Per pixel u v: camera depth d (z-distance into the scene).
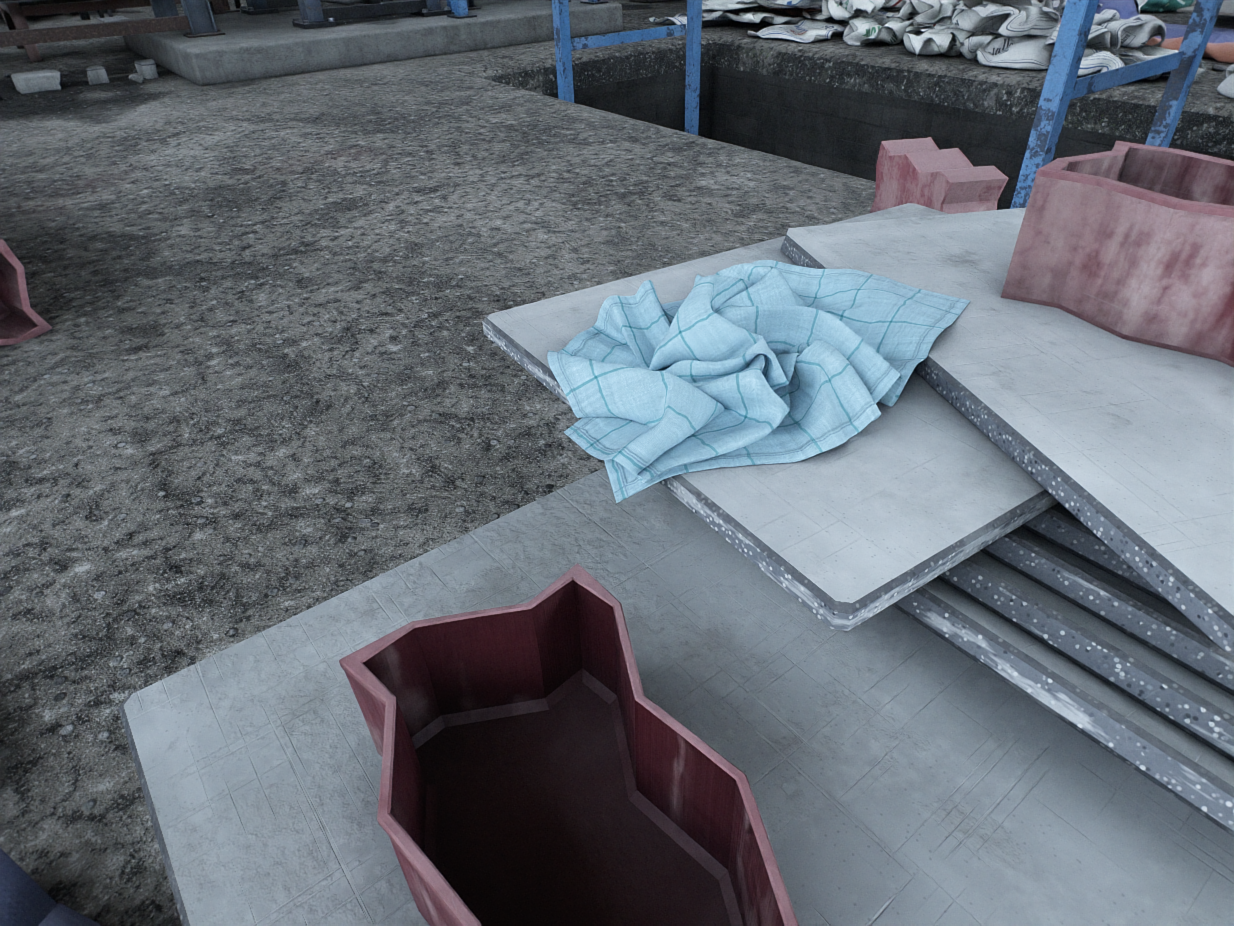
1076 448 0.488
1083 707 0.389
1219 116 2.445
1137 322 0.600
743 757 0.420
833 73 3.446
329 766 0.421
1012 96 2.893
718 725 0.437
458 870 0.368
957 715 0.439
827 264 0.749
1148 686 0.399
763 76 3.745
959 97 3.047
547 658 0.427
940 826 0.387
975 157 3.083
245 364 1.176
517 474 0.933
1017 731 0.430
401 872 0.374
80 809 0.595
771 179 1.894
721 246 1.535
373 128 2.429
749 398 0.532
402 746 0.354
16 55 3.906
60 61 3.710
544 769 0.410
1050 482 0.477
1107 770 0.409
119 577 0.803
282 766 0.422
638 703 0.351
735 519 0.465
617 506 0.598
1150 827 0.384
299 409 1.066
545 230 1.632
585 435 0.547
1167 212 0.556
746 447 0.525
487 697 0.432
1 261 1.237
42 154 2.252
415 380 1.125
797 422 0.545
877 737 0.428
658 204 1.757
